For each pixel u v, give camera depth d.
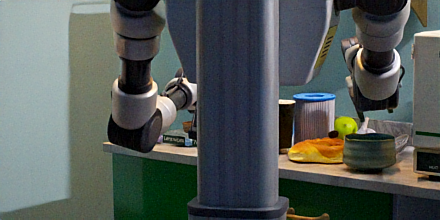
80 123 3.207
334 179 2.306
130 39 1.965
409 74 2.671
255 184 1.718
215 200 1.737
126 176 2.746
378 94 2.054
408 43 2.663
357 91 2.082
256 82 1.696
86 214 3.256
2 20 2.933
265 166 1.716
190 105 2.337
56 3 3.089
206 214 1.726
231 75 1.704
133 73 2.022
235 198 1.729
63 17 3.116
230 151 1.720
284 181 2.421
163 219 2.678
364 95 2.072
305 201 2.389
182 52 1.826
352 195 2.306
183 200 2.627
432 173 2.218
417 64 2.205
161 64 3.212
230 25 1.693
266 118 1.706
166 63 3.199
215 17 1.697
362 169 2.322
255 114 1.703
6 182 2.991
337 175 2.301
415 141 2.228
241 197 1.726
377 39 1.908
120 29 1.953
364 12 1.864
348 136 2.381
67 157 3.175
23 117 3.024
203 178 1.740
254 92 1.698
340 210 2.330
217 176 1.731
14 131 3.001
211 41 1.704
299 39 1.776
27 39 3.012
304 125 2.596
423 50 2.192
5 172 2.985
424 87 2.200
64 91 3.144
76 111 3.190
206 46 1.707
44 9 3.054
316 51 1.774
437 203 2.411
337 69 2.810
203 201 1.746
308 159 2.443
